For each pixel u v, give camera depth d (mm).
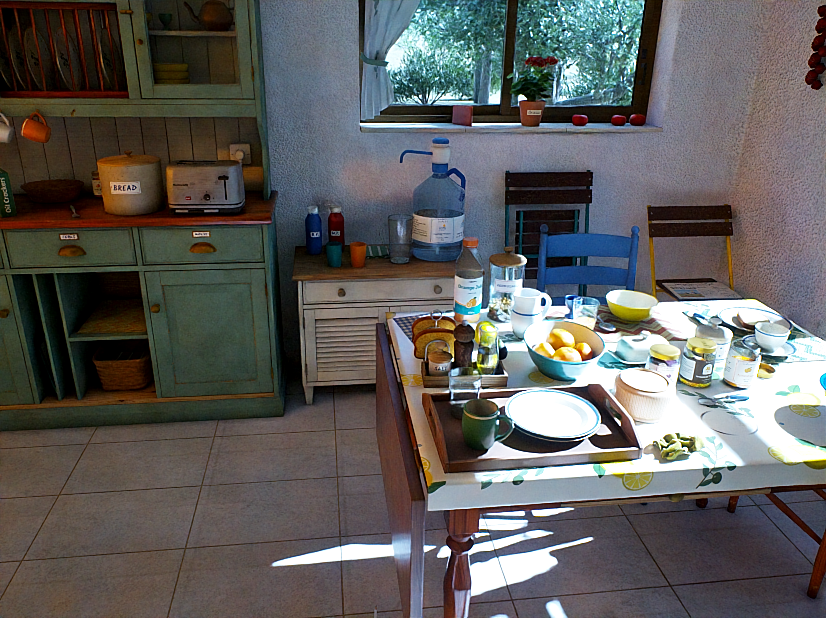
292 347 3369
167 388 2845
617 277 2523
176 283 2679
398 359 1765
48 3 2466
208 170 2549
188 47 2777
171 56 2782
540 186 3171
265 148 2857
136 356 3038
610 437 1420
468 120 3106
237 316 2765
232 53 2807
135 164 2531
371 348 2967
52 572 2079
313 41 2850
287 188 3070
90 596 1992
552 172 3166
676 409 1546
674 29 3042
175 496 2429
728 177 3322
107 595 1997
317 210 2988
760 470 1357
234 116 2653
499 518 2343
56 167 2887
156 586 2032
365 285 2849
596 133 3155
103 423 2852
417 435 1429
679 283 3255
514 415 1449
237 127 2919
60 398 2823
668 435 1403
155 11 2712
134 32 2497
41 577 2059
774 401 1587
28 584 2032
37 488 2460
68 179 2888
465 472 1310
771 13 3027
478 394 1560
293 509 2372
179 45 2770
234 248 2656
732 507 2377
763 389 1641
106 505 2377
